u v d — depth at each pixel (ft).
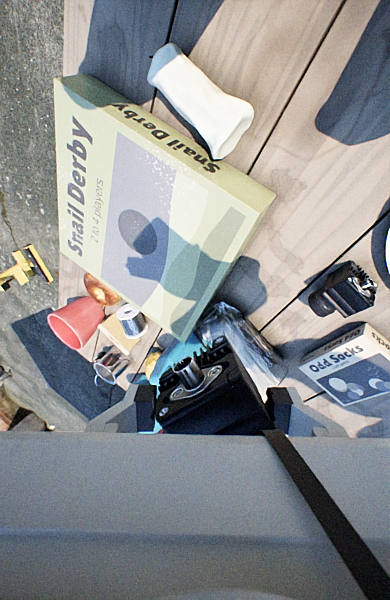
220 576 0.245
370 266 1.189
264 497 0.301
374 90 0.891
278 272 1.422
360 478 0.321
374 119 0.929
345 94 0.930
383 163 0.980
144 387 0.530
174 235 1.347
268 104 1.053
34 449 0.357
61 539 0.272
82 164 1.389
